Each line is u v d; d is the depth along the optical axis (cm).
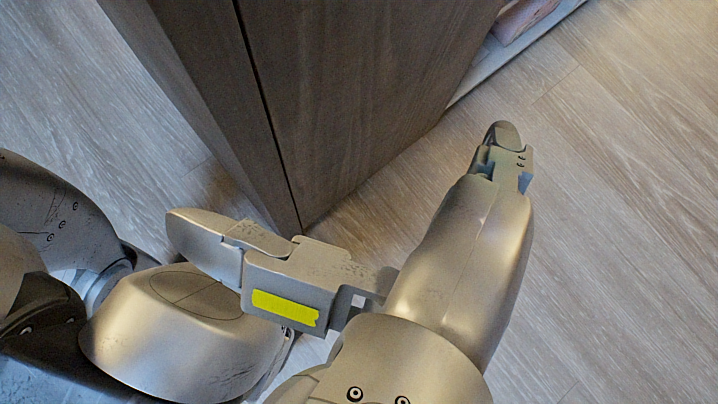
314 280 14.9
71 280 48.6
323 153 53.7
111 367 19.0
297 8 26.8
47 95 96.8
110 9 52.4
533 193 99.1
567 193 99.7
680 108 108.1
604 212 99.1
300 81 34.7
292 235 80.1
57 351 19.0
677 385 90.0
